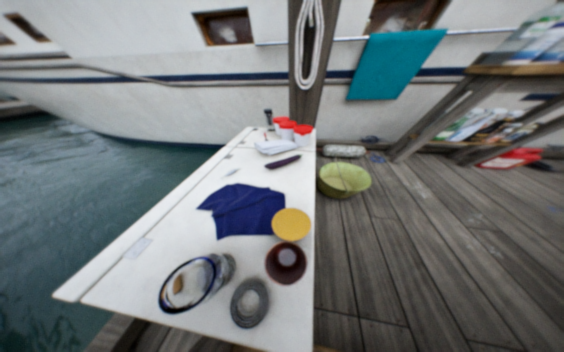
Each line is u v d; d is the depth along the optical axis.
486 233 0.684
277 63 1.028
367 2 0.725
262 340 0.203
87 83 1.414
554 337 0.422
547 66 0.501
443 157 1.248
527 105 1.060
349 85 1.099
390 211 0.800
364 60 0.898
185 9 0.838
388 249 0.635
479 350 0.406
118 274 0.275
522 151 0.925
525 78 0.572
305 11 0.453
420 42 0.790
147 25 0.930
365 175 0.808
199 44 0.988
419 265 0.581
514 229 0.697
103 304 0.239
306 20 0.505
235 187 0.465
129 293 0.250
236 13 0.872
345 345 0.419
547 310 0.468
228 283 0.259
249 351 0.307
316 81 0.701
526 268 0.564
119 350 0.381
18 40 1.627
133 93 1.448
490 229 0.699
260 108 1.407
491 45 0.803
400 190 0.933
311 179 0.494
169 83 1.281
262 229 0.340
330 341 0.426
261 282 0.258
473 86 0.682
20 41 1.634
